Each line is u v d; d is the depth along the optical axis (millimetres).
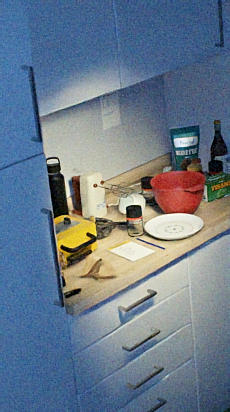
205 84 3633
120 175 3671
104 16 2990
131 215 3150
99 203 3373
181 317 3215
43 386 2743
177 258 3131
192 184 3415
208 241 3251
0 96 2404
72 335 2798
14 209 2518
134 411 3111
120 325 2966
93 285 2852
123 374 3026
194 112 3725
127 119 3665
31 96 2446
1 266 2522
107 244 3150
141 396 3125
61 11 2843
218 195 3455
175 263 3127
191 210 3305
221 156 3592
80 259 3051
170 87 3771
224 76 3551
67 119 3411
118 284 2872
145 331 3073
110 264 2910
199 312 3293
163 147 3871
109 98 3559
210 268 3293
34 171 2547
